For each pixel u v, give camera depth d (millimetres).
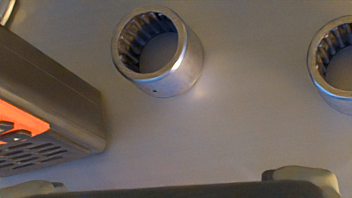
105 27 376
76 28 381
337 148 328
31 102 296
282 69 345
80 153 350
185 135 350
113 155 358
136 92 363
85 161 362
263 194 51
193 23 363
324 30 316
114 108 364
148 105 359
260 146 339
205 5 364
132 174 354
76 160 363
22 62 294
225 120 347
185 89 353
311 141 333
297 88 340
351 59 336
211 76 354
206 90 353
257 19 354
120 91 365
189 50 337
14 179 371
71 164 364
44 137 322
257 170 337
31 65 300
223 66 353
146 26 355
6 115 290
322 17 345
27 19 391
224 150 343
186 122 352
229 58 353
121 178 355
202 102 352
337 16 343
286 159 334
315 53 315
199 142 347
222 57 355
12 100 286
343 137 329
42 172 367
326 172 151
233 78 351
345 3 343
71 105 327
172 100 356
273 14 352
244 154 340
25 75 293
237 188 53
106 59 372
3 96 280
